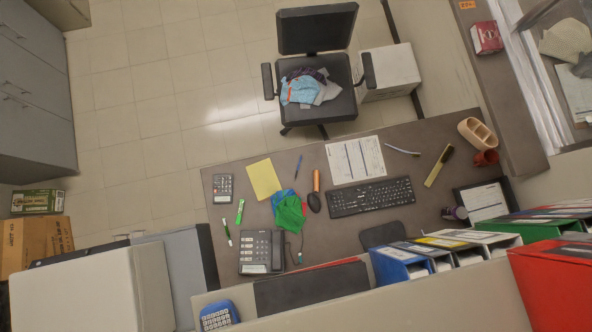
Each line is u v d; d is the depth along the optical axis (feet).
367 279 2.610
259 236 4.972
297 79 6.374
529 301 1.644
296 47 5.834
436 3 6.266
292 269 4.990
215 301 2.830
